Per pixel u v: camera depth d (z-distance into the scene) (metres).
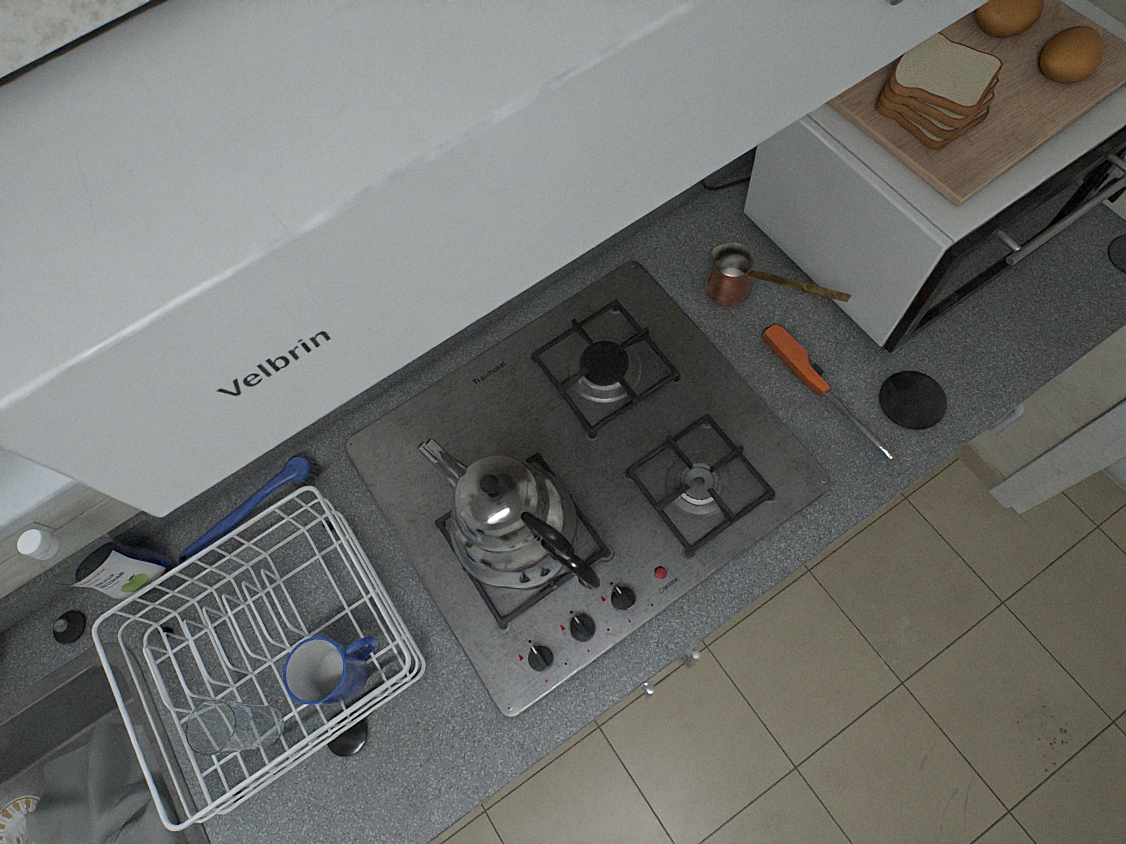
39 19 0.285
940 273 0.936
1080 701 1.730
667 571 1.047
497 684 1.009
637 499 1.092
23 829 1.148
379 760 0.991
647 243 1.276
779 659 1.830
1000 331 1.151
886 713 1.760
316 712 1.023
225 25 0.302
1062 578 1.841
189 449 0.314
